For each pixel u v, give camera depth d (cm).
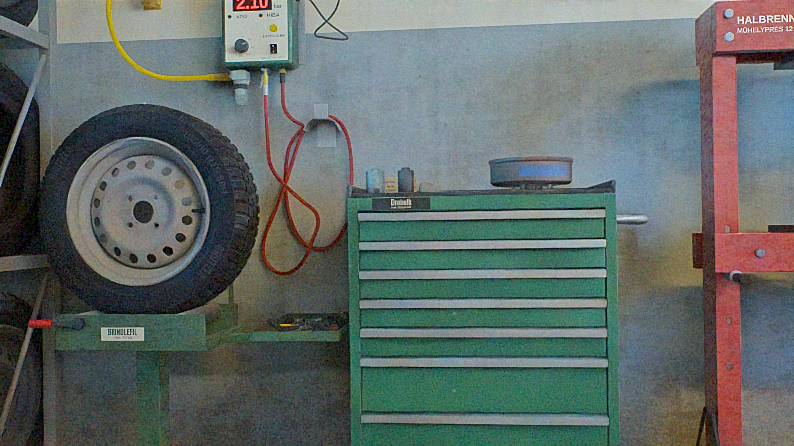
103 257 209.4
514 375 185.8
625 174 228.8
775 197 224.4
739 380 192.3
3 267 205.8
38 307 223.6
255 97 240.2
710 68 194.5
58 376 231.4
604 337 183.6
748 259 187.9
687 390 226.9
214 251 200.2
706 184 199.3
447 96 234.2
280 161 239.4
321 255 238.0
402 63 235.6
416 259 188.2
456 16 233.9
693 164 226.8
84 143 204.0
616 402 183.2
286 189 236.9
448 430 187.3
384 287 189.0
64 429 246.4
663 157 227.7
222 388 241.1
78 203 208.4
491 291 186.3
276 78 239.5
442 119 234.3
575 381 184.3
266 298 239.8
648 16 228.2
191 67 242.3
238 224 201.6
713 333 195.3
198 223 207.3
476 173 233.2
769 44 188.2
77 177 206.1
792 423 223.8
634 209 228.5
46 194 205.0
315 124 238.3
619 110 229.0
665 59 227.6
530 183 199.0
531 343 185.4
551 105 231.0
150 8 243.3
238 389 240.6
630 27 228.7
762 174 224.8
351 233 189.7
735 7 189.1
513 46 232.2
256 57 230.4
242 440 240.5
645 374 228.1
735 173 192.5
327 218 237.8
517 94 232.0
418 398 188.1
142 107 203.9
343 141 237.4
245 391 240.4
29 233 227.2
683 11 227.1
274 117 239.6
